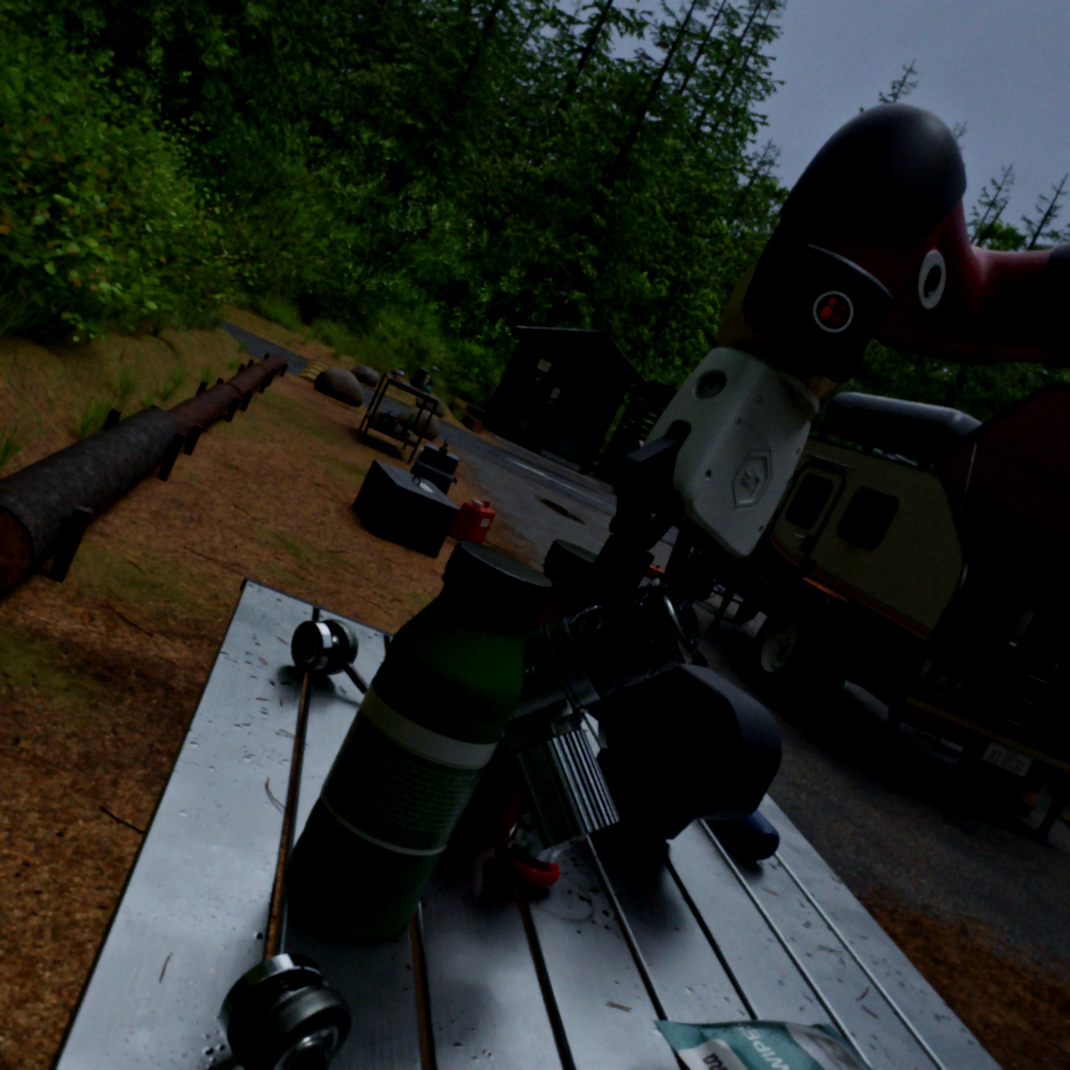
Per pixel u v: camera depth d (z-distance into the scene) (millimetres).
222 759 612
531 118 37940
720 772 737
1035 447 5483
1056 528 5896
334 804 496
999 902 3964
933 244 613
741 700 767
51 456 3099
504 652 491
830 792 4422
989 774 6428
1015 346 681
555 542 676
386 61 38048
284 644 852
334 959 476
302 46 33717
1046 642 6078
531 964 549
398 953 503
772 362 599
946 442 5755
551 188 27963
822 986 690
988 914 3739
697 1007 586
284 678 780
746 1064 497
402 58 32987
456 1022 472
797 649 5731
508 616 486
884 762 5648
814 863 936
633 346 32156
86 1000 383
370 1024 443
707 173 40108
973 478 5714
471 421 17518
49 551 2583
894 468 5993
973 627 5767
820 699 6742
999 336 683
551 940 584
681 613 570
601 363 19513
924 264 610
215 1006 411
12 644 2279
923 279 616
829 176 593
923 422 5925
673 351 32035
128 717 2200
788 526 6892
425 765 483
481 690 482
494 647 488
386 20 35820
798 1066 505
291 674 794
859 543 6001
